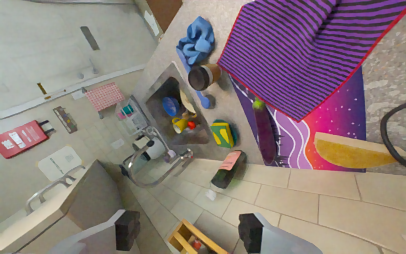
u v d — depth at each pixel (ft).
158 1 4.099
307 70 0.723
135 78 4.568
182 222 1.075
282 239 0.175
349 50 0.544
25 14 2.681
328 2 0.482
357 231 0.571
